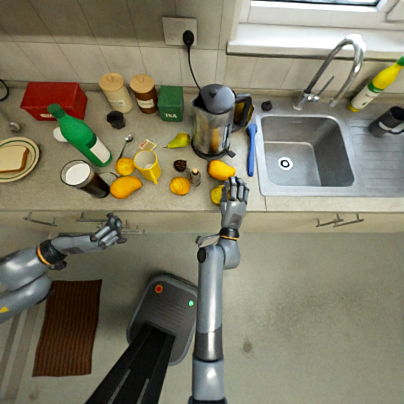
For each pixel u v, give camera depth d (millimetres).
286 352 1276
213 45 633
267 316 1341
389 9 615
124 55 664
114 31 593
